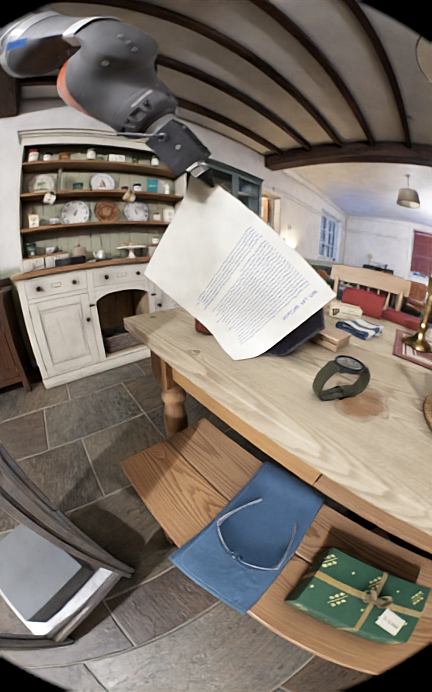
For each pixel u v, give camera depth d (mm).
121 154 1425
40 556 279
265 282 310
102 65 83
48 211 1276
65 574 259
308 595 146
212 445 536
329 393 254
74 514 605
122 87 123
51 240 1395
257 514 349
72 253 1479
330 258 5418
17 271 1308
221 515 351
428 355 352
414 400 222
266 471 446
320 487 248
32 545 299
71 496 681
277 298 311
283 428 210
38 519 182
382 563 175
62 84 98
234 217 283
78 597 240
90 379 1553
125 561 471
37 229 1164
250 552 272
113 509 669
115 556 482
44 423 1062
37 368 1641
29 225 1131
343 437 186
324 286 255
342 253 5712
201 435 570
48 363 1347
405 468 131
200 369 319
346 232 5439
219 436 567
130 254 1760
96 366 1616
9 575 175
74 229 1487
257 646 174
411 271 4469
